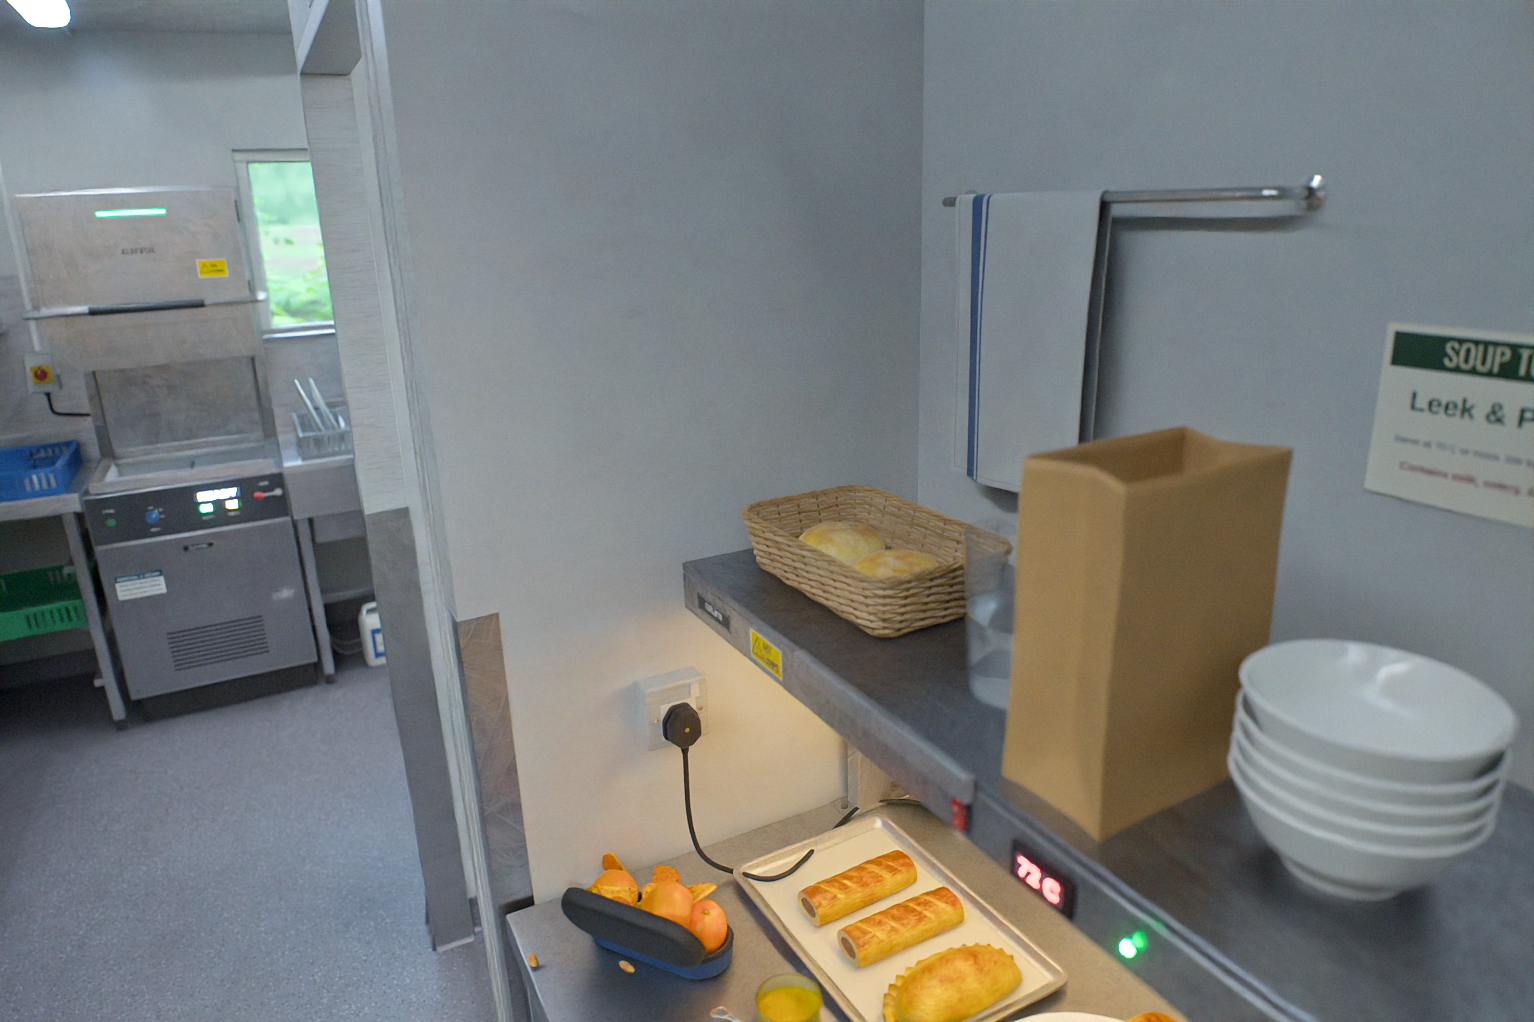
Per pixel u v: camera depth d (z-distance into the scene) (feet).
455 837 7.597
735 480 4.015
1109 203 3.046
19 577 11.905
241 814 9.698
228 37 11.967
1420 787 1.709
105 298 10.188
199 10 10.629
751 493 4.067
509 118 3.251
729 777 4.381
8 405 11.804
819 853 4.248
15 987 7.443
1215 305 2.942
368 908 8.314
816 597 3.485
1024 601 2.236
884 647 3.121
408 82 3.078
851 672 2.960
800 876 4.105
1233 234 2.846
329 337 13.400
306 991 7.399
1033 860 2.214
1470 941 1.789
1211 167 2.872
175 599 11.247
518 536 3.631
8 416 11.831
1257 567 2.206
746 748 4.386
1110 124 3.175
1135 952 1.986
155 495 10.886
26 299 11.577
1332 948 1.792
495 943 4.294
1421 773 1.716
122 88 11.578
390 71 3.045
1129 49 3.057
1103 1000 3.419
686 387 3.807
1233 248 2.854
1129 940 1.997
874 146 3.938
